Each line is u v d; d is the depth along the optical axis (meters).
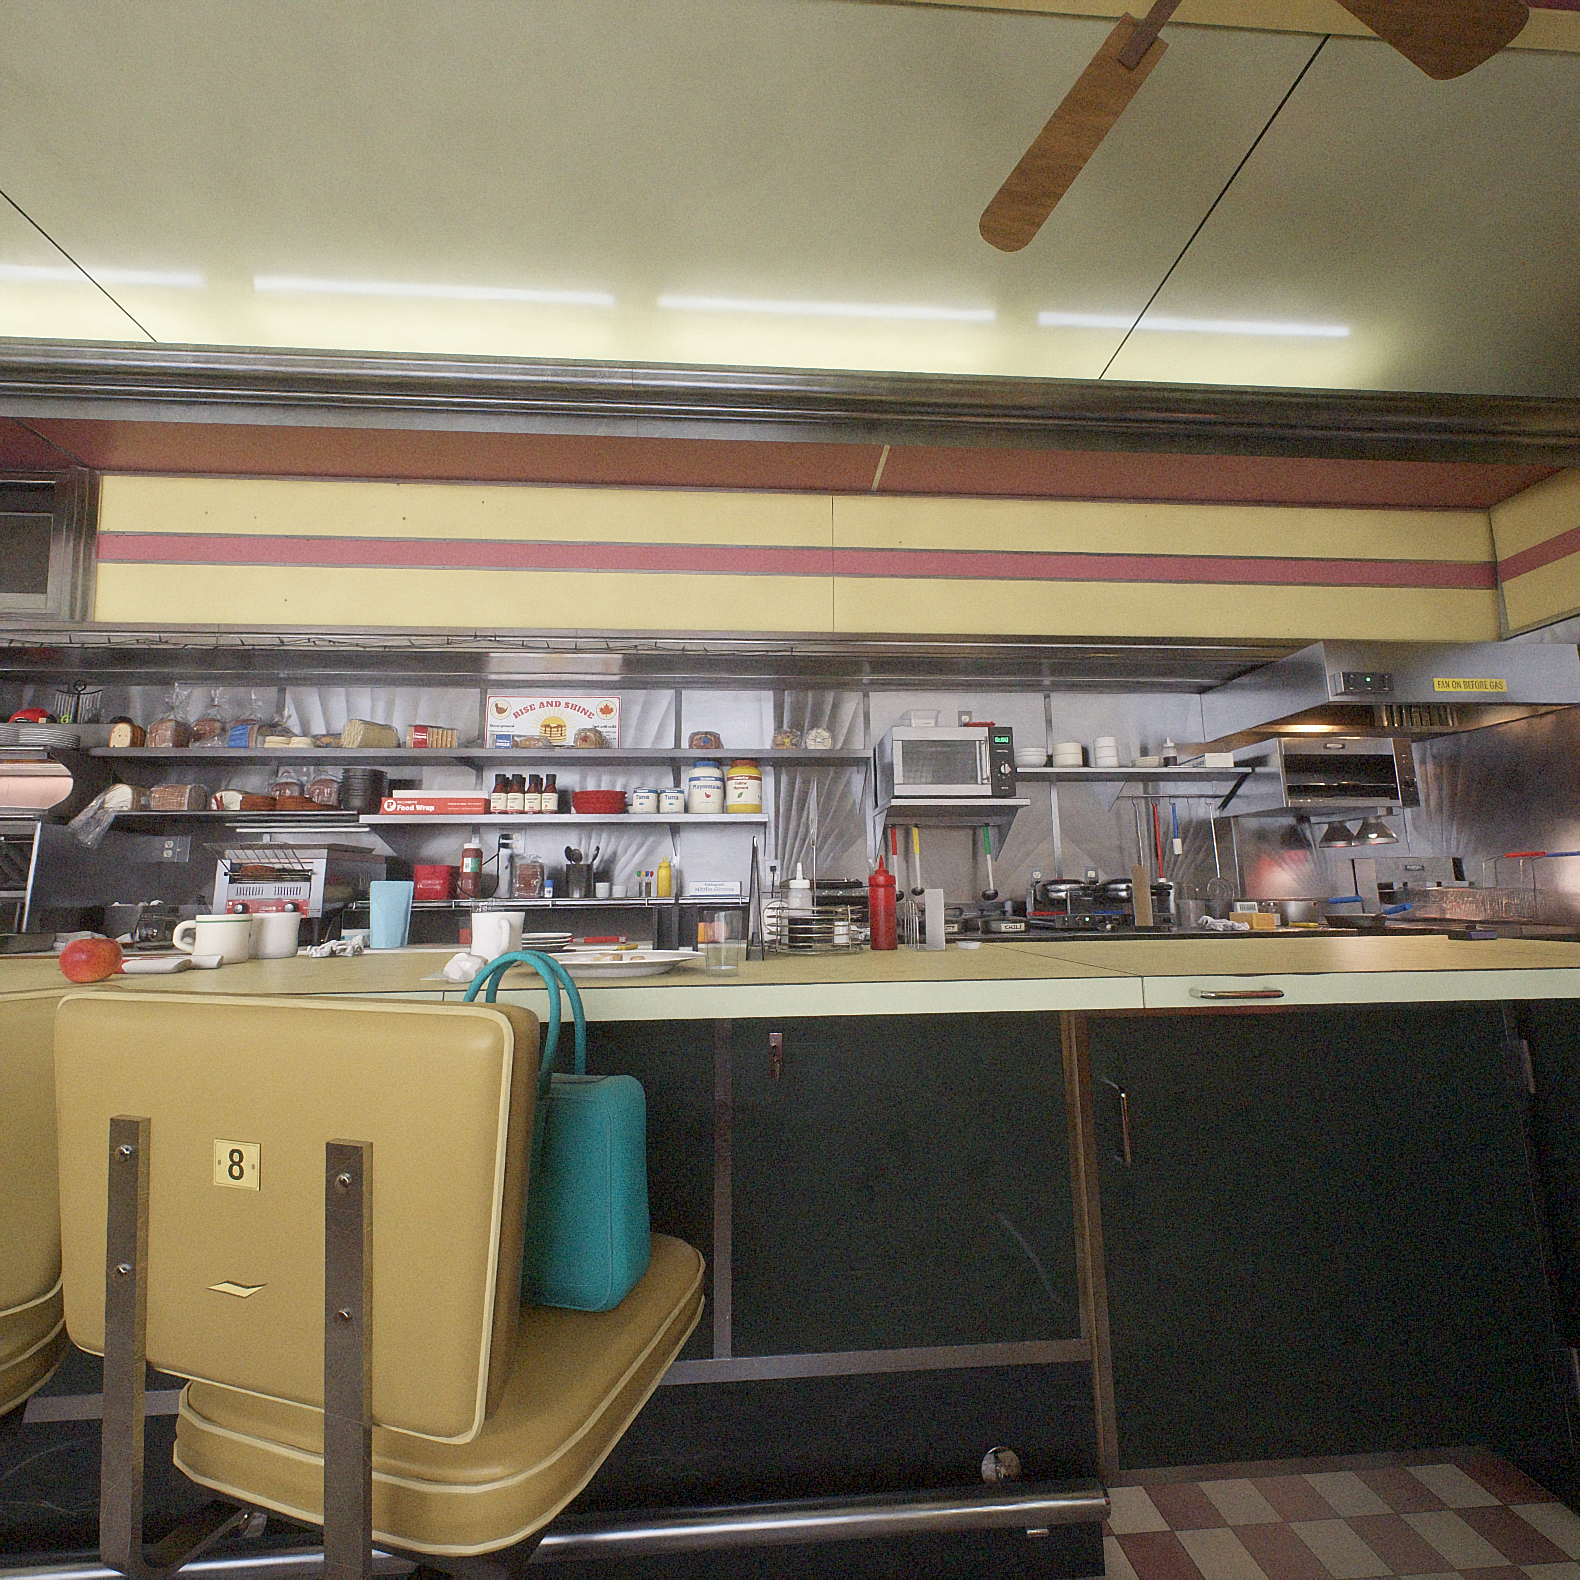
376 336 2.241
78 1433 1.011
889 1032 1.173
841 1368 1.088
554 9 1.433
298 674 2.912
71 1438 1.010
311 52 1.500
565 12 1.438
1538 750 2.867
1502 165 1.764
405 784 3.043
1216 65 1.544
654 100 1.598
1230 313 2.198
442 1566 0.499
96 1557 0.883
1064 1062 1.183
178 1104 0.506
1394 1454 1.124
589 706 3.140
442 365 2.141
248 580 2.666
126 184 1.767
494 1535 0.491
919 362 2.377
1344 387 2.519
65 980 1.077
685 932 1.432
